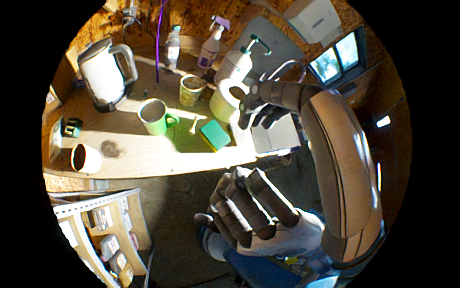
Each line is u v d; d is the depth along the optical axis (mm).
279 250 77
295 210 88
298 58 615
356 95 1068
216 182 1225
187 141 336
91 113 180
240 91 392
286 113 151
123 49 121
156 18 224
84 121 158
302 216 77
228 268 854
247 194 113
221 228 121
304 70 418
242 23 351
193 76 313
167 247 716
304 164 2294
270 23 354
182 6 211
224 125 420
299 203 1822
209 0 209
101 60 91
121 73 195
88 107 171
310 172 2374
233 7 264
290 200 1709
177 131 330
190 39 419
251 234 94
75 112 127
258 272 399
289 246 73
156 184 923
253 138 948
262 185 106
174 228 844
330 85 1036
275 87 67
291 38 442
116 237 276
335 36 272
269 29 399
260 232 84
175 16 257
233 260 600
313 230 77
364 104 1438
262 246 77
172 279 508
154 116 297
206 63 437
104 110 202
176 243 781
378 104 716
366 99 1140
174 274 564
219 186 146
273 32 417
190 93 302
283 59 646
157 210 838
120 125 241
